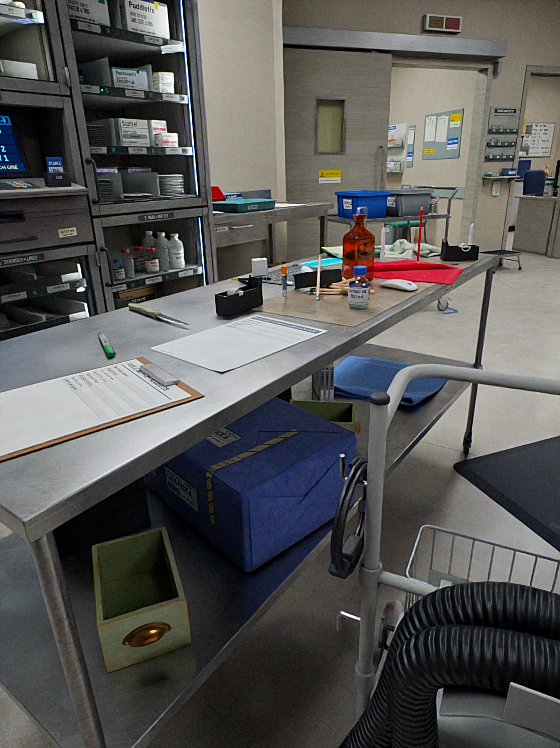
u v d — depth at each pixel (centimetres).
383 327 111.9
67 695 78.2
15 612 93.3
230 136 345.6
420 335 372.8
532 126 885.3
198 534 112.0
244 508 94.2
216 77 325.4
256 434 112.6
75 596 96.5
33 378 84.1
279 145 384.0
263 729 113.4
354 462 65.4
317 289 129.9
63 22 178.0
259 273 158.8
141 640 80.1
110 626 78.4
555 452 215.8
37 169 207.5
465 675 47.5
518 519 177.6
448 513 181.9
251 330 105.5
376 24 468.5
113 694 78.1
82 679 61.3
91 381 81.0
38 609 93.8
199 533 112.3
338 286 133.9
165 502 121.6
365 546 67.2
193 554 106.2
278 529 101.9
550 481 196.4
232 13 324.1
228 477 98.0
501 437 231.2
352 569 67.6
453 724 72.7
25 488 54.5
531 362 316.7
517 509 181.7
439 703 75.5
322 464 106.6
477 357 199.3
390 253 191.5
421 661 49.9
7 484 55.3
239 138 352.4
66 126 187.0
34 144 204.5
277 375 82.5
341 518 60.1
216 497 100.4
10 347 99.7
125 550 96.8
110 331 108.1
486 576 153.7
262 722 114.9
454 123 616.6
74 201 195.3
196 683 80.7
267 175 382.8
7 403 74.1
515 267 604.7
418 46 477.4
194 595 95.9
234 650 132.3
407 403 168.0
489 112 543.0
